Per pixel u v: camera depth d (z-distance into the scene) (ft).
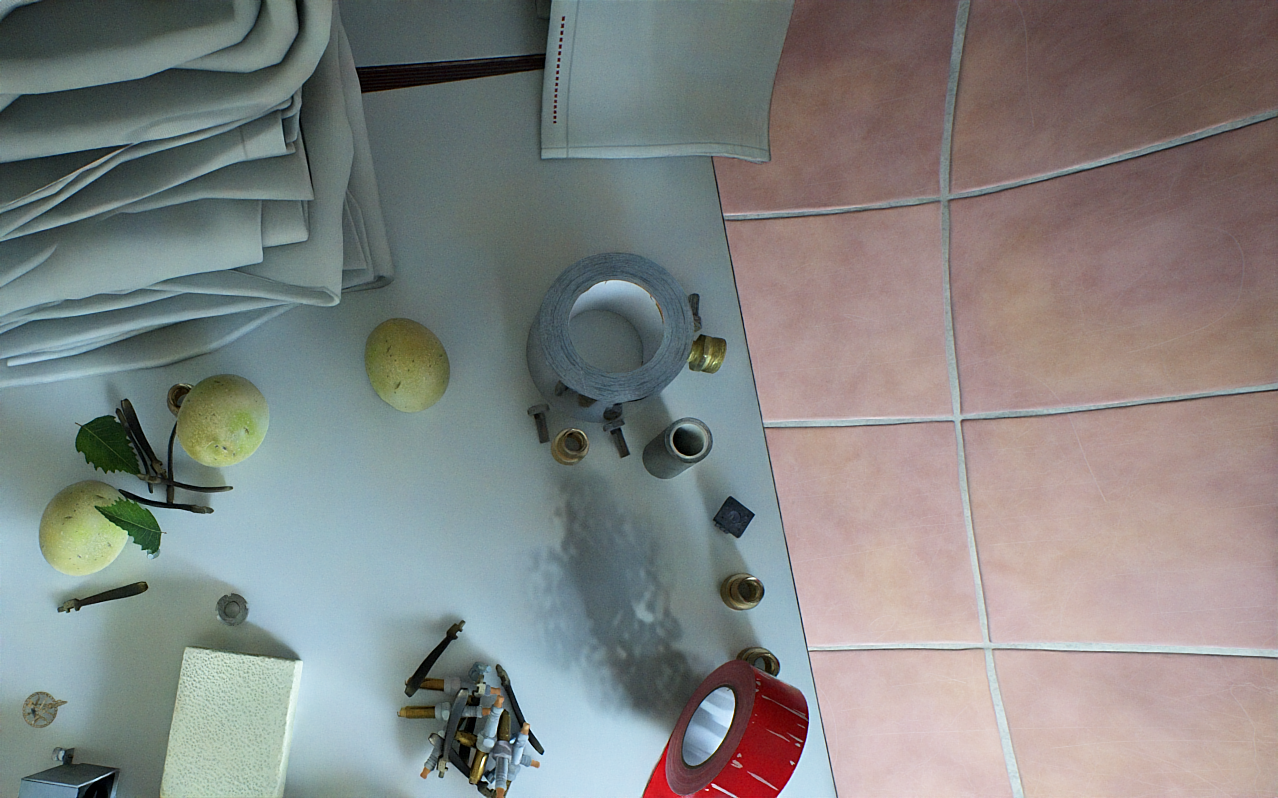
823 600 4.368
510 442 2.009
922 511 4.426
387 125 2.125
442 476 2.000
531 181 2.100
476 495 1.993
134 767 1.915
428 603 1.958
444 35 2.157
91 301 1.796
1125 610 4.349
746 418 2.010
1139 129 4.666
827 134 4.718
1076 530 4.404
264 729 1.807
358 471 2.004
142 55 1.122
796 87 4.757
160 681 1.941
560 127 2.094
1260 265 4.561
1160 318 4.541
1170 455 4.449
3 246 1.488
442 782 1.902
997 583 4.371
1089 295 4.566
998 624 4.343
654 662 1.929
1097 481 4.437
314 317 2.058
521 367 2.035
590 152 2.080
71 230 1.477
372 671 1.938
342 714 1.925
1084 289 4.570
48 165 1.308
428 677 1.935
